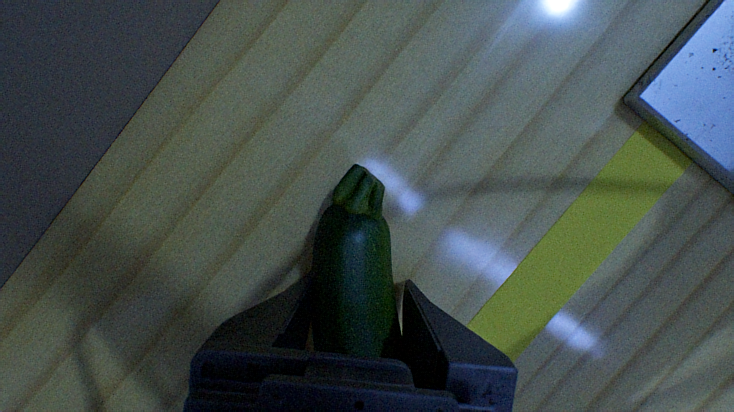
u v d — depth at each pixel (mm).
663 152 200
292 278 210
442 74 199
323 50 200
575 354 209
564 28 196
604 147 200
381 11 198
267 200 207
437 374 133
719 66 185
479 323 209
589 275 205
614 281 206
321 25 199
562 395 211
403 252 207
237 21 200
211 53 201
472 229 205
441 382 129
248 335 127
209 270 210
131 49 171
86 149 192
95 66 161
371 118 202
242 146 205
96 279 212
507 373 124
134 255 211
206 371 119
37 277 213
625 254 205
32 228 200
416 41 198
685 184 201
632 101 191
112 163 207
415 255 207
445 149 202
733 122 187
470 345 136
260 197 207
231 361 117
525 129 201
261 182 206
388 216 206
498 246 206
